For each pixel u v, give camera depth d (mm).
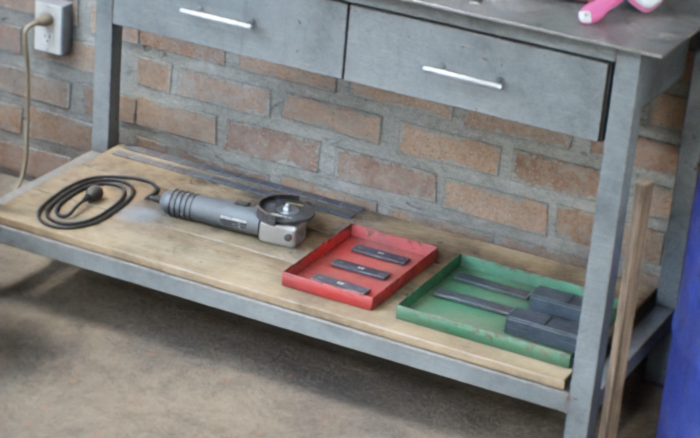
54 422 3898
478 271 4204
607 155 3589
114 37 4585
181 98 4684
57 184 4450
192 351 4212
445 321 3924
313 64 3800
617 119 3558
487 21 3613
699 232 3677
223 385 4087
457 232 4463
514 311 3953
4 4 4820
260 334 4307
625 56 3513
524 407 4103
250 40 3846
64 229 4235
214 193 4474
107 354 4170
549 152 4304
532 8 3616
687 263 3747
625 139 3564
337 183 4567
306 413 4009
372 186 4524
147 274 4140
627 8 3662
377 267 4182
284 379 4131
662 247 4254
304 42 3794
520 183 4359
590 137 3593
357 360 4233
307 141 4564
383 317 3974
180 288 4113
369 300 3987
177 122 4706
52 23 4719
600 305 3692
